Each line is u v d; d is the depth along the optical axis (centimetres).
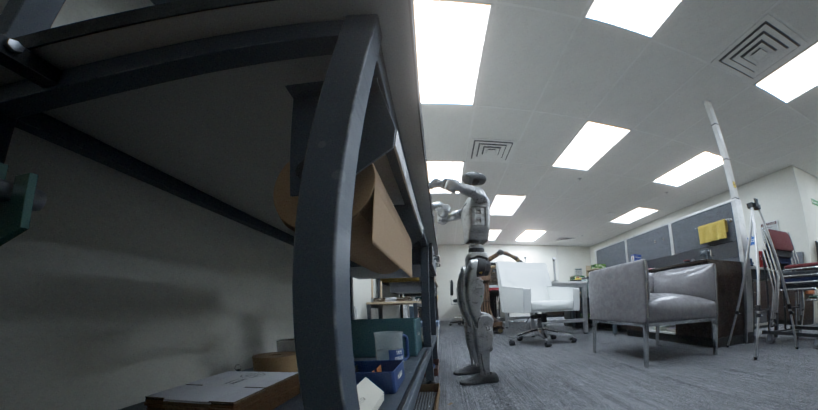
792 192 298.4
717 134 202.6
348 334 23.7
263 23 18.2
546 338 264.7
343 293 22.9
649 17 122.9
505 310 303.1
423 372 95.1
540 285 326.2
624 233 771.2
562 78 200.1
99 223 30.7
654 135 282.5
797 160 272.4
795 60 125.4
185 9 13.6
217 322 70.2
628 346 241.4
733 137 256.8
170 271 51.1
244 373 53.5
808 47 110.6
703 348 200.6
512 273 319.8
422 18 129.4
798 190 288.3
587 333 367.2
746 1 93.6
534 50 167.0
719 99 197.1
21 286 18.7
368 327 110.8
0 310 16.1
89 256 29.5
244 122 34.5
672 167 360.8
